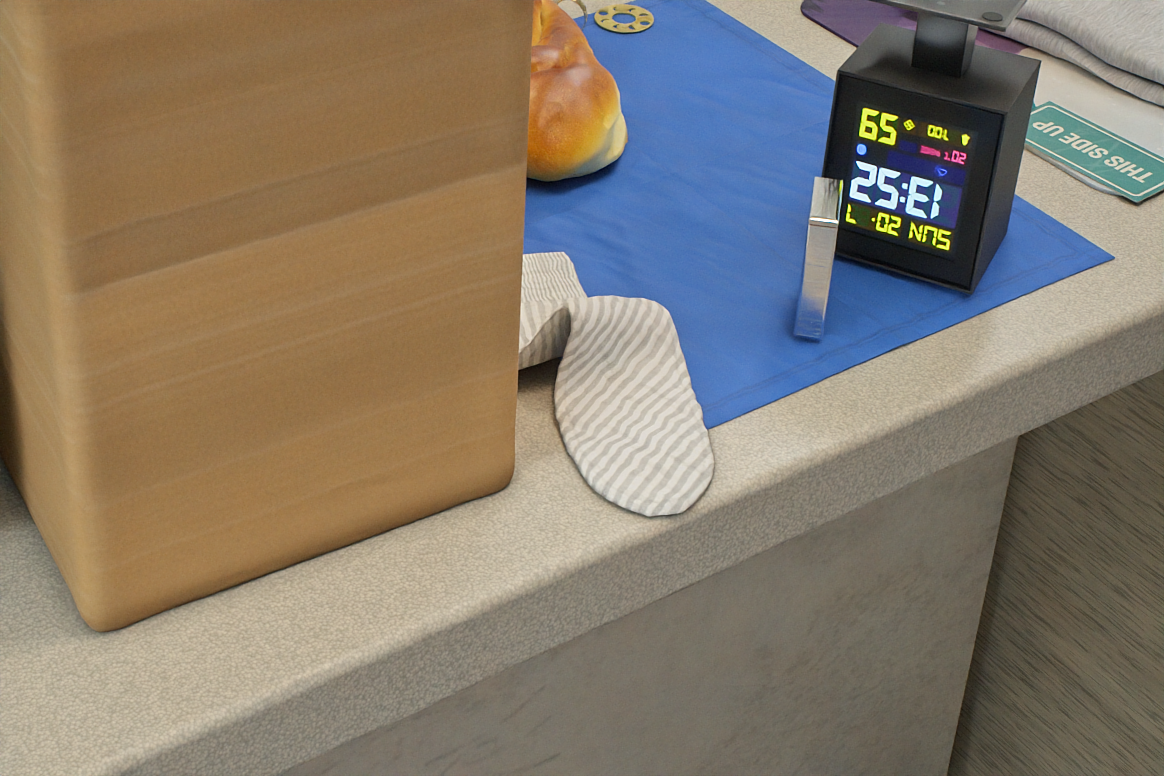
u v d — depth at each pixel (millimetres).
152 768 649
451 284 687
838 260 874
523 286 854
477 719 1194
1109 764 1440
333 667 675
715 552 757
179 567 690
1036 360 814
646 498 736
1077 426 1378
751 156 951
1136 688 1394
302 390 678
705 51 1044
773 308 844
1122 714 1413
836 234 794
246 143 618
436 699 710
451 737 1189
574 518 735
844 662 1383
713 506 743
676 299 852
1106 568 1389
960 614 1435
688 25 1070
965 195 829
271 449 684
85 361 628
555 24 964
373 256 664
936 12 799
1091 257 872
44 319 637
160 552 683
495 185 674
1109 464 1360
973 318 837
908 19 1067
